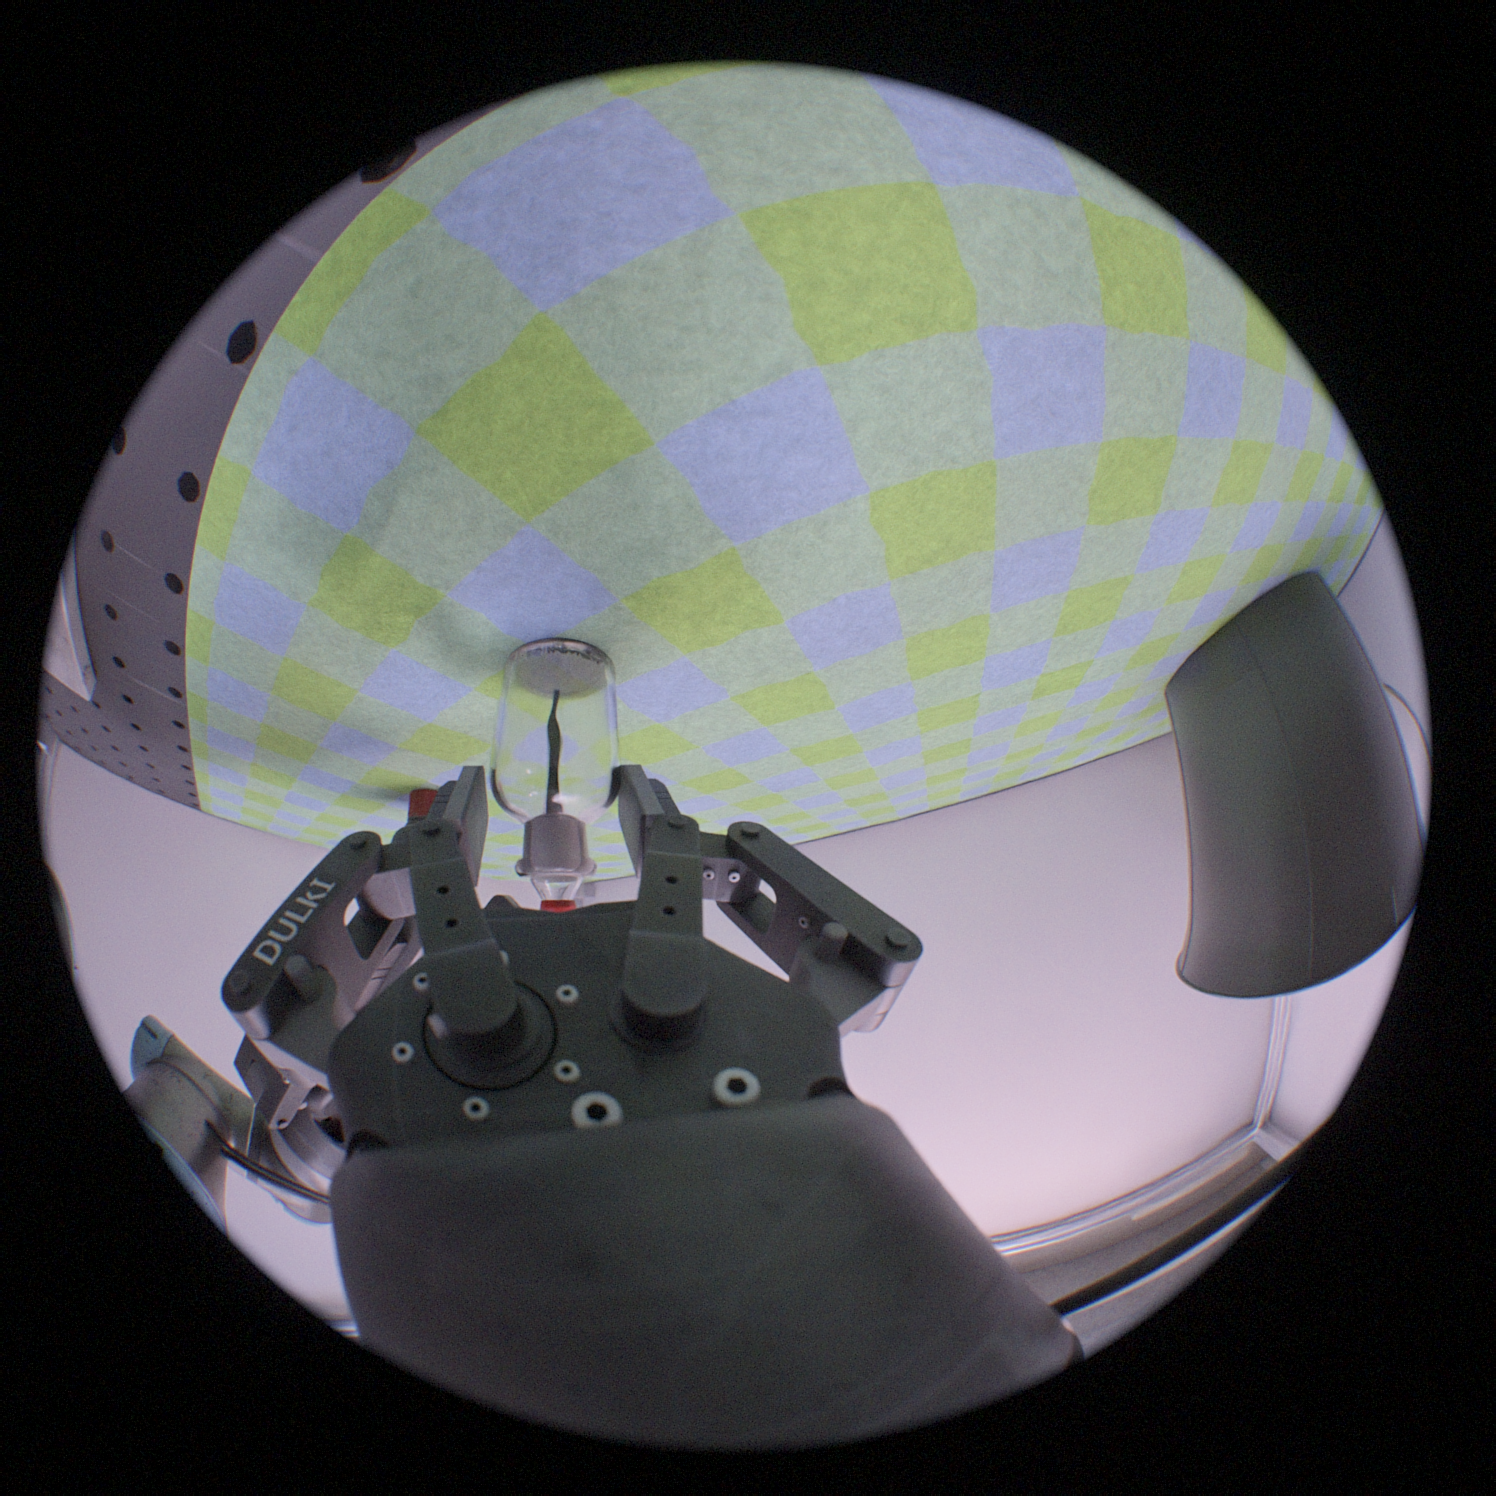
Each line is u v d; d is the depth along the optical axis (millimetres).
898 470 91
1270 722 116
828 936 80
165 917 128
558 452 76
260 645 92
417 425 58
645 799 123
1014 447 79
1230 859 147
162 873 140
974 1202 316
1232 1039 207
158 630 52
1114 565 119
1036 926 434
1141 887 375
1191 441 54
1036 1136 325
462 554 96
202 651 76
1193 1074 228
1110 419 62
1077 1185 250
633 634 144
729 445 82
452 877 68
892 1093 442
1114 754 438
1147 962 340
